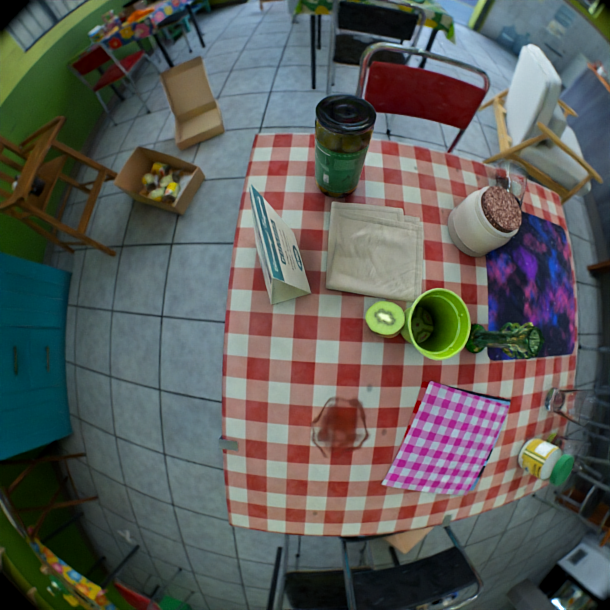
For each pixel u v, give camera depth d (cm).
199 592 87.3
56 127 42.7
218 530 98.1
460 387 35.8
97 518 93.5
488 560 90.0
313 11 65.3
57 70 51.0
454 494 33.4
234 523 32.9
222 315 112.1
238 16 149.8
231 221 117.2
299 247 38.3
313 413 35.6
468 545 94.2
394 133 123.9
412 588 31.9
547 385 35.5
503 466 33.8
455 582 28.7
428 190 39.6
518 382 35.7
